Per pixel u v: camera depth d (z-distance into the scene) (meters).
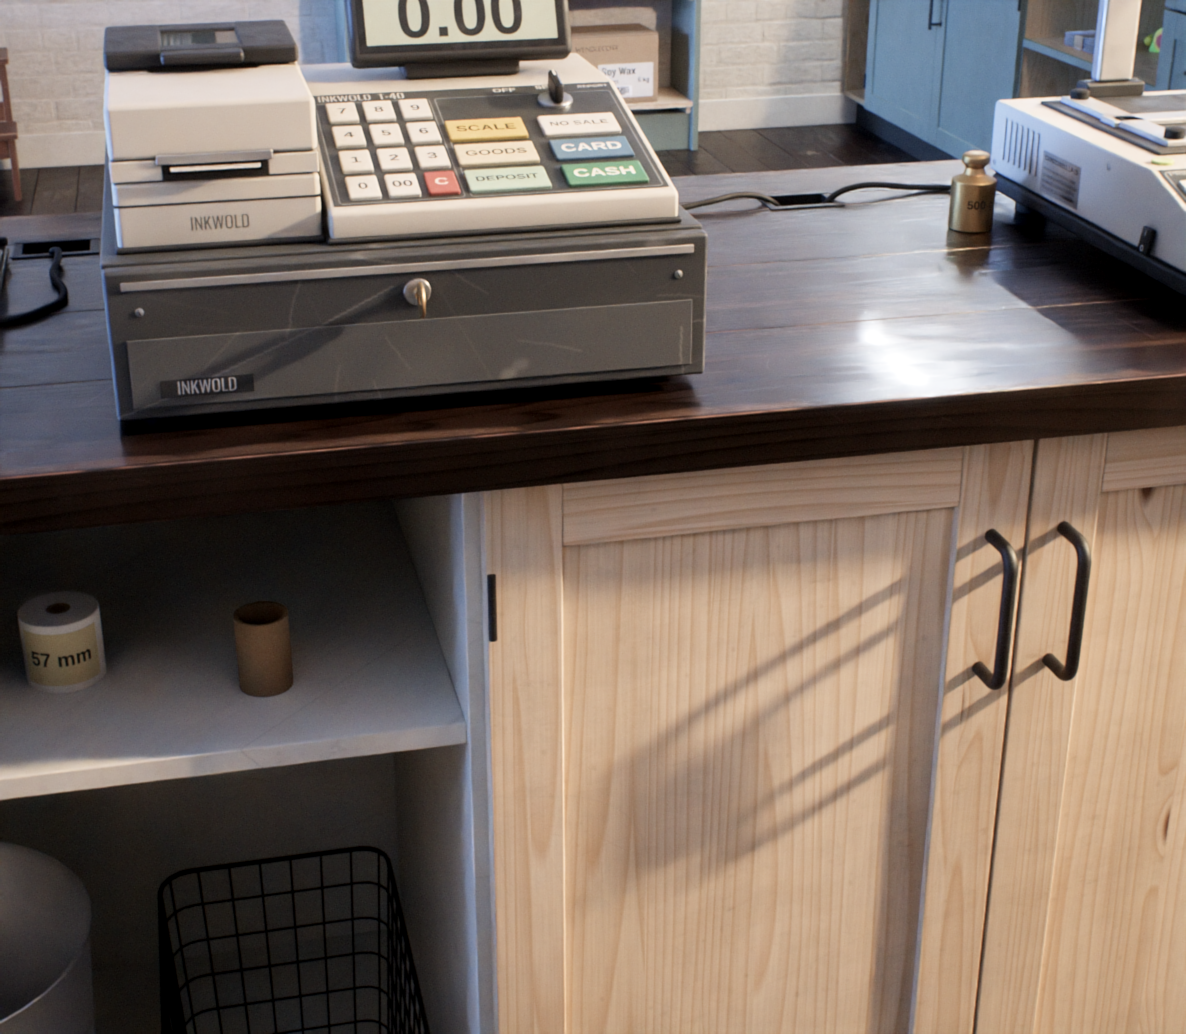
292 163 1.168
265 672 1.358
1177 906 1.529
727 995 1.458
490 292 1.194
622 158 1.261
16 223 1.669
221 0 5.765
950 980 1.496
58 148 5.822
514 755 1.315
